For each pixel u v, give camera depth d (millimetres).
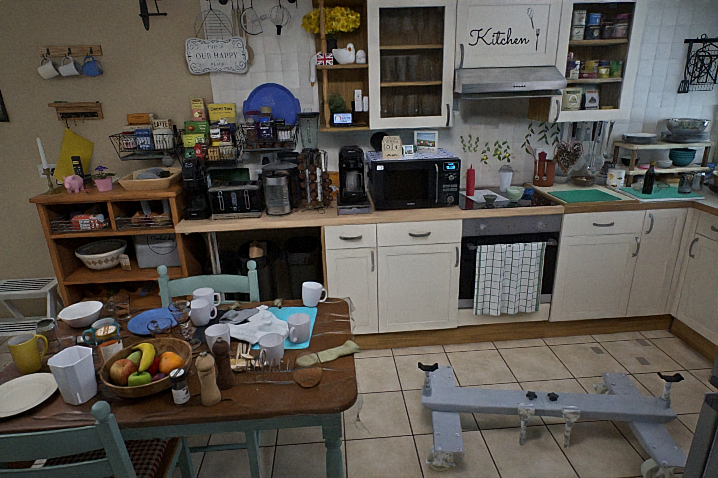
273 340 1527
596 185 2987
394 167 2540
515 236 2648
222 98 2837
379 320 2753
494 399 2107
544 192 2854
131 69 2751
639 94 3012
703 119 2965
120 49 2711
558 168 2953
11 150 2859
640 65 2949
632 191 2802
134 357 1445
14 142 2845
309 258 2714
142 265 2804
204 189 2618
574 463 1991
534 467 1977
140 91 2797
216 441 2179
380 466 2008
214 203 2523
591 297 2810
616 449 2058
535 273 2677
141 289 2913
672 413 1987
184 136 2720
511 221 2615
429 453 1952
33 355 1485
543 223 2624
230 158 2752
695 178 2838
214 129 2719
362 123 2877
